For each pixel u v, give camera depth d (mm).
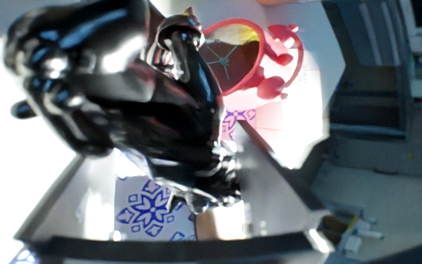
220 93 116
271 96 205
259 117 367
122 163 236
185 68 115
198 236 291
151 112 78
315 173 2439
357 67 1862
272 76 203
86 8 54
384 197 1915
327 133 2080
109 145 64
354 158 2111
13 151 168
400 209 1748
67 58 53
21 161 172
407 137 1479
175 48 119
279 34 207
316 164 2424
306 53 373
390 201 1855
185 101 96
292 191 56
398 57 1067
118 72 65
